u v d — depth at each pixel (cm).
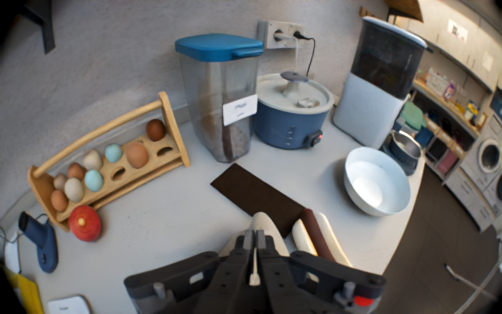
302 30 47.5
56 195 16.9
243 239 12.7
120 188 28.8
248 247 10.6
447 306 40.6
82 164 30.1
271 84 43.3
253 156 39.3
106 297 14.1
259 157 39.2
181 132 43.7
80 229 16.2
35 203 18.7
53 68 14.4
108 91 28.6
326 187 34.4
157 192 30.6
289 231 27.0
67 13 9.8
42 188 14.7
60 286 9.9
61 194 18.2
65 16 9.8
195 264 7.9
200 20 32.7
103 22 18.2
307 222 24.4
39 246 10.8
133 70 30.3
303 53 61.4
